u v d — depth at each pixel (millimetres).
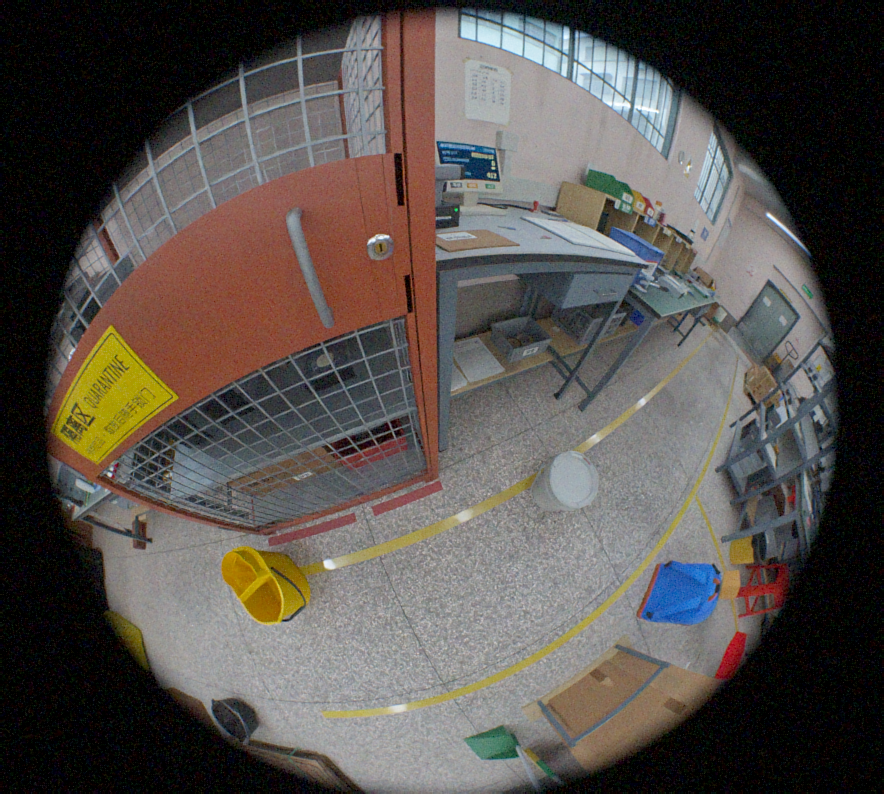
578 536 891
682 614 343
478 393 1352
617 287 608
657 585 612
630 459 1097
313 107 225
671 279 853
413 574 826
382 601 748
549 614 692
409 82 61
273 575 573
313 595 726
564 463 887
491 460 1126
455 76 235
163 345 131
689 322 2283
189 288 118
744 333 2836
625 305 1360
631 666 341
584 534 893
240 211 101
